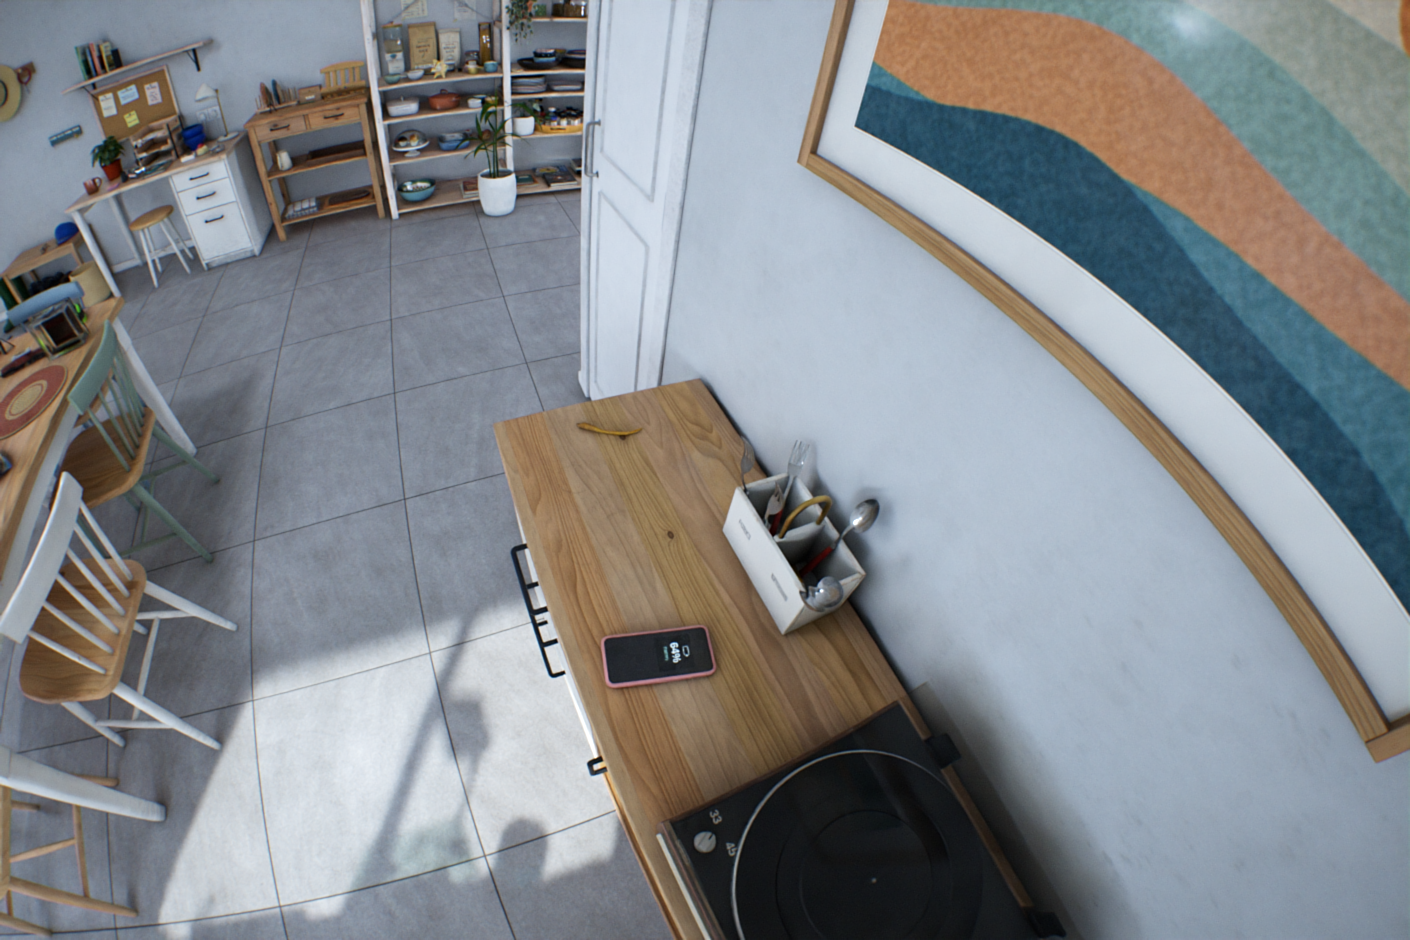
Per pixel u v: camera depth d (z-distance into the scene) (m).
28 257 1.877
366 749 1.187
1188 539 0.326
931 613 0.650
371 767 1.159
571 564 0.779
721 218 0.877
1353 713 0.183
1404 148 0.110
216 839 0.914
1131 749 0.391
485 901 1.003
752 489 0.779
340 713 1.232
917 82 0.431
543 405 2.107
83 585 0.859
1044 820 0.503
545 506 0.840
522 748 1.275
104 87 1.686
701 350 1.092
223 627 1.297
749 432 0.995
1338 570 0.205
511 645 1.460
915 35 0.407
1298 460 0.227
